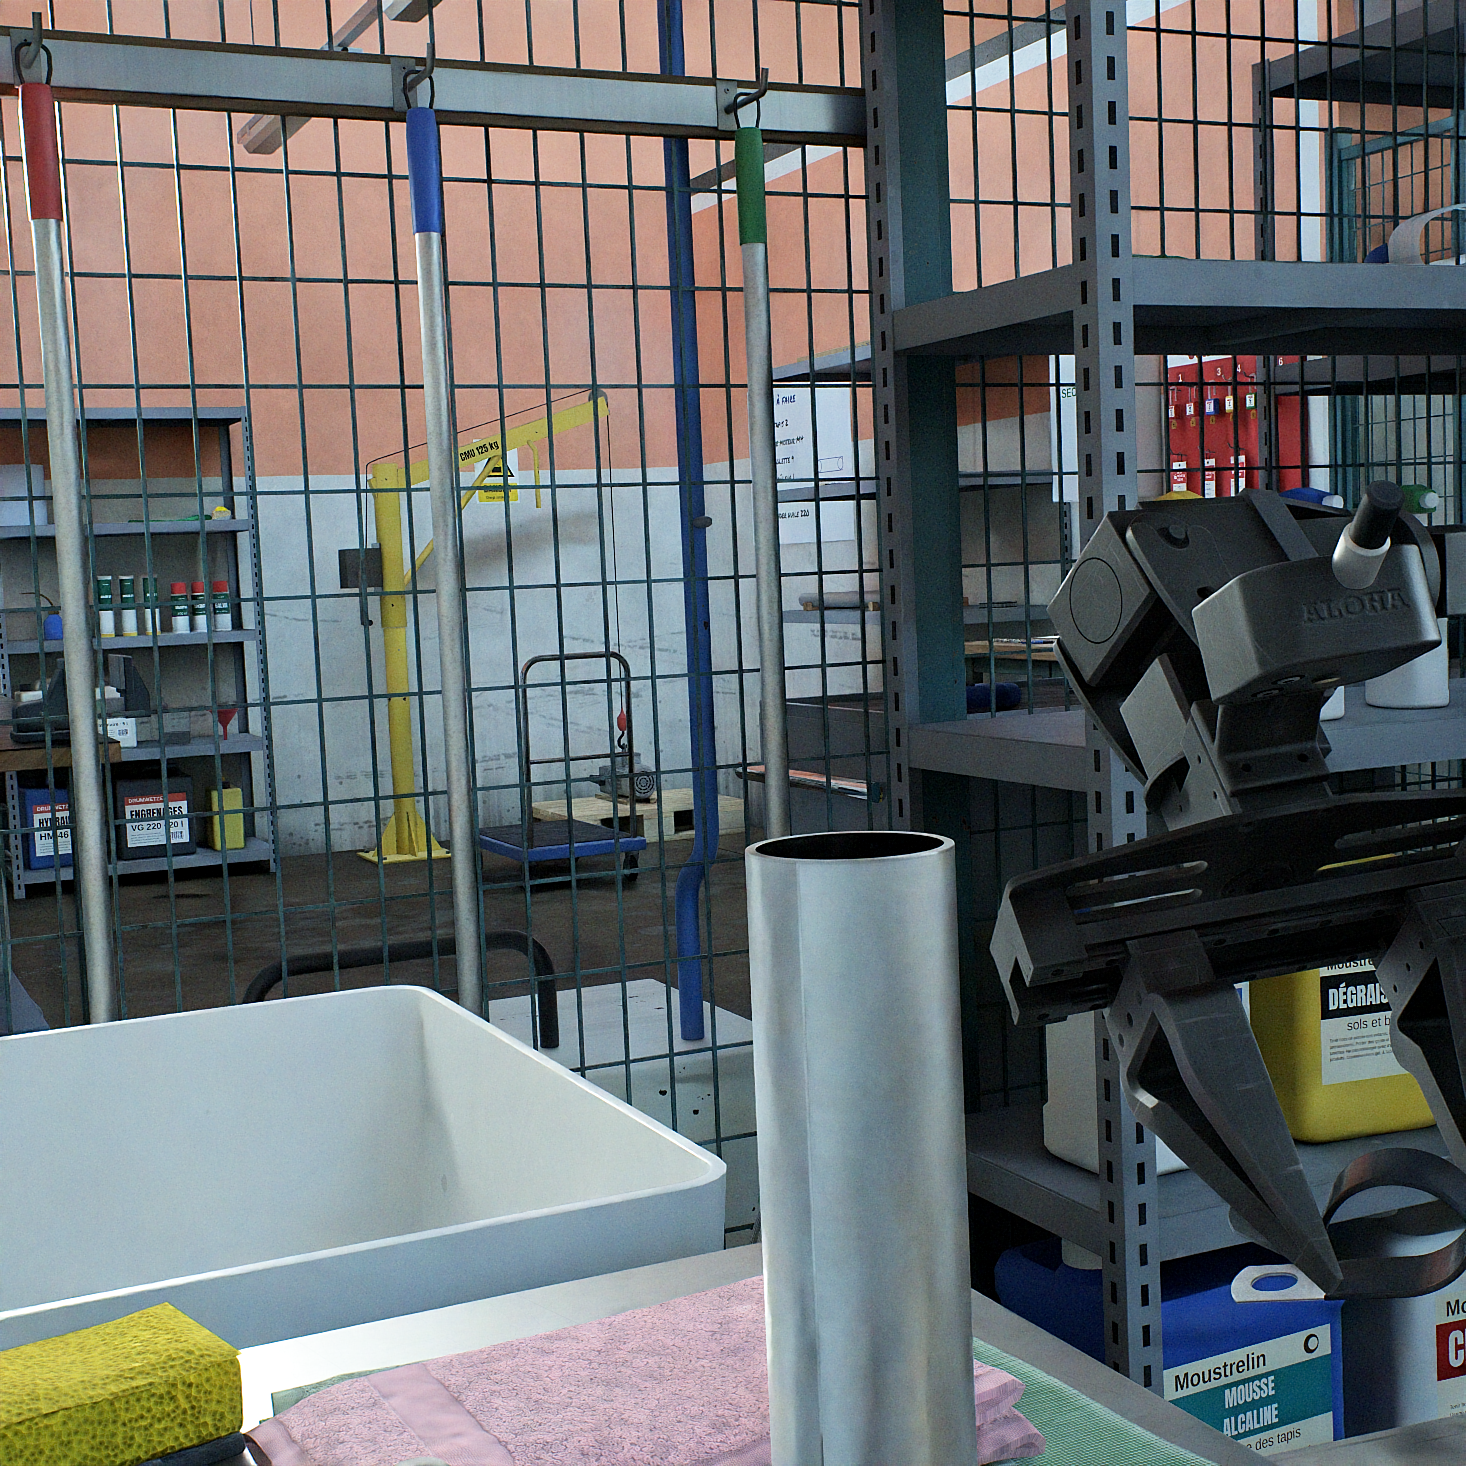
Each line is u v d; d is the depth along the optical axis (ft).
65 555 5.819
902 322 6.866
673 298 7.077
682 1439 2.103
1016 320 6.248
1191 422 19.293
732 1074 7.340
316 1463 2.120
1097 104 5.813
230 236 27.344
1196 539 1.980
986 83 22.305
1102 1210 6.175
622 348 29.846
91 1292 4.524
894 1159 1.220
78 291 26.554
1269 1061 6.942
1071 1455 2.240
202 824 27.613
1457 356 8.357
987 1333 2.608
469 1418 2.170
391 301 28.331
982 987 7.710
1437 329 8.100
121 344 26.819
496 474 29.108
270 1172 4.692
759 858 1.235
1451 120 16.153
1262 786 1.755
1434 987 1.790
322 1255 2.924
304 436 6.338
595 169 29.513
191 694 27.453
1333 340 7.879
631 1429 2.124
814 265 26.189
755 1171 7.402
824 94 6.980
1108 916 1.832
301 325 27.814
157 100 6.052
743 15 30.383
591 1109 3.769
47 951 21.543
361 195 28.070
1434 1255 1.700
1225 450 19.011
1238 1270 6.713
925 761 6.944
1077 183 5.900
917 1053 1.221
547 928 21.556
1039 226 21.591
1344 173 17.268
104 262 26.673
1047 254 21.496
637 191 29.812
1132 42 19.948
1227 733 1.752
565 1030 7.754
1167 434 7.751
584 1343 2.366
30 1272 4.470
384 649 27.400
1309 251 17.914
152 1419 2.276
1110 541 1.989
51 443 5.801
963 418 23.225
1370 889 1.777
